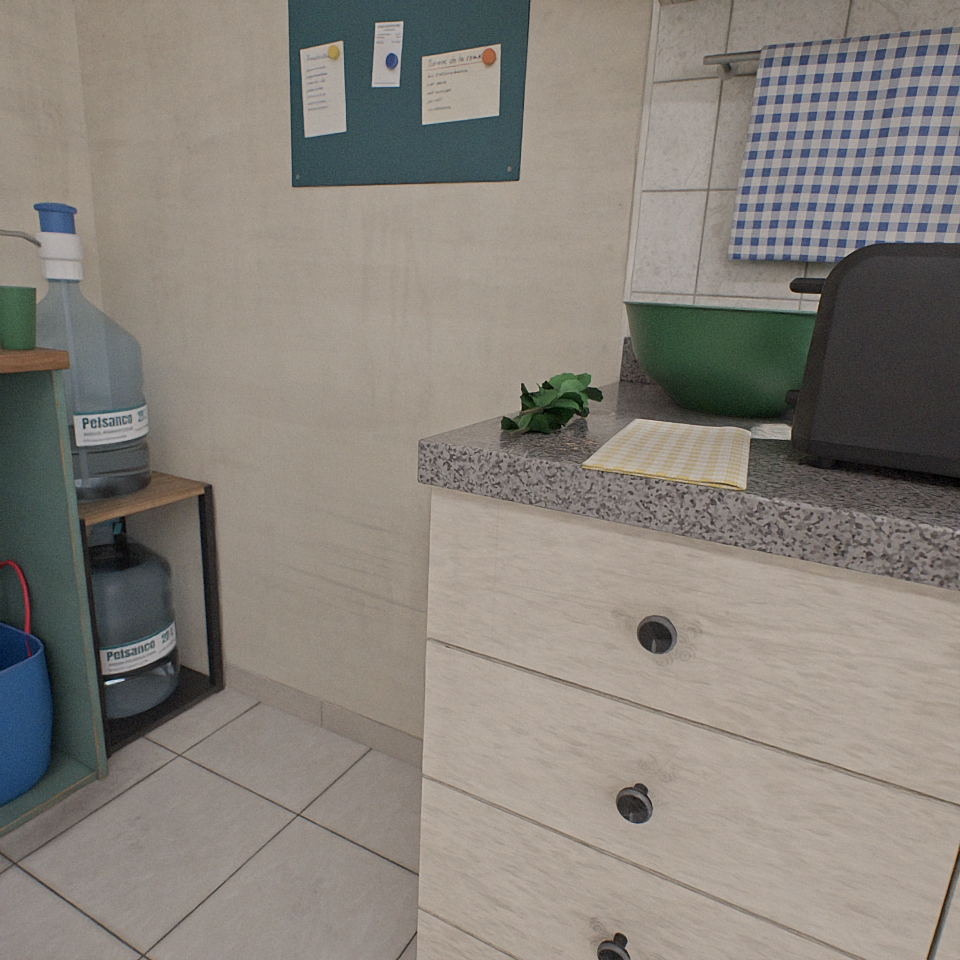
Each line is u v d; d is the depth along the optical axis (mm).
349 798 1420
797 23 906
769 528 469
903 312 501
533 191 1126
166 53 1428
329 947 1097
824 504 458
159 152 1498
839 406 532
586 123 1064
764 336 708
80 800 1375
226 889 1192
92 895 1166
